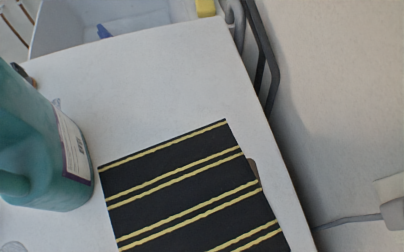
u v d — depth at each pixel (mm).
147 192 335
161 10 1086
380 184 244
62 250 301
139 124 382
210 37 461
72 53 450
